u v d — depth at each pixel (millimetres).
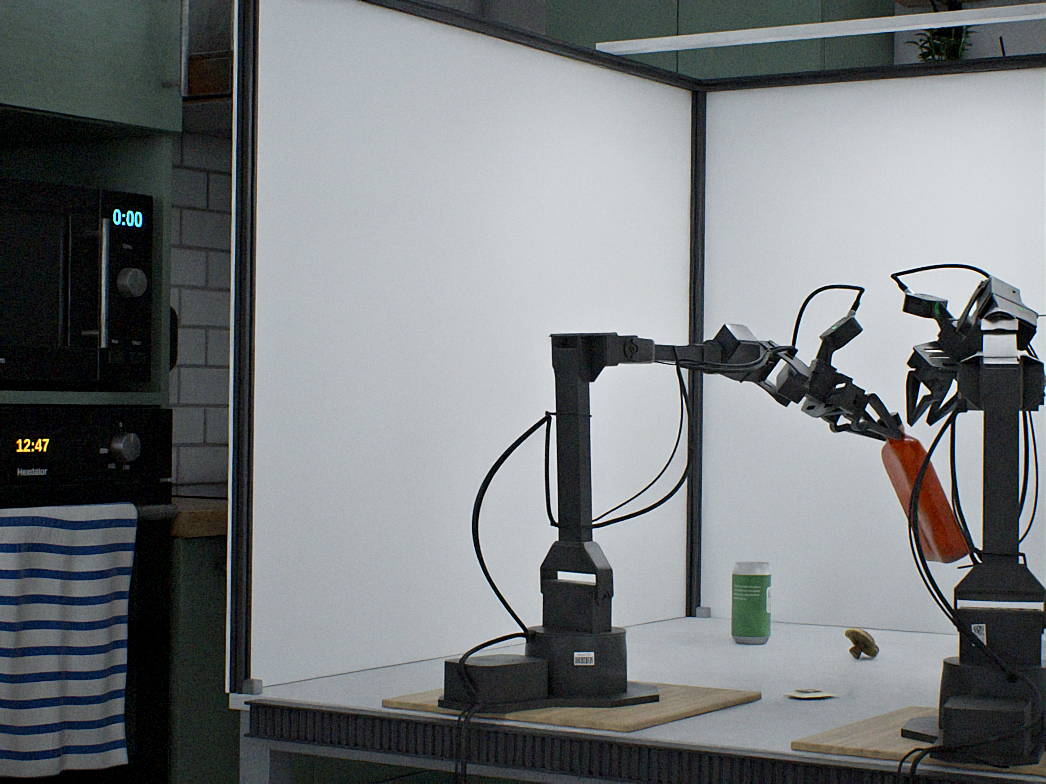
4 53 2905
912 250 3579
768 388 2922
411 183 3063
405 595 3057
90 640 2944
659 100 3681
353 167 2947
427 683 2845
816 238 3671
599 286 3513
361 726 2584
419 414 3084
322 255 2889
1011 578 2388
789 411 3694
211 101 3633
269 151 2793
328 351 2902
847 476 3636
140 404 3158
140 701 3125
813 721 2546
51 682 2886
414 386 3073
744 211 3743
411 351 3066
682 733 2441
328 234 2900
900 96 3593
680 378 2750
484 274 3224
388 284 3017
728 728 2483
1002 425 2469
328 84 2898
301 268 2851
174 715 3209
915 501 2435
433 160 3109
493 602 3251
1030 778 2179
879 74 3592
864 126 3626
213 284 4154
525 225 3320
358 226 2957
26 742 2853
